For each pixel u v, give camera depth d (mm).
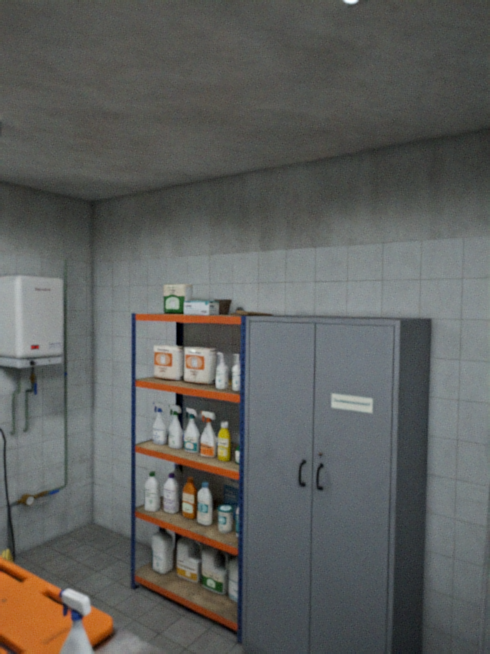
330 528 2268
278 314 2984
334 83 1838
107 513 3993
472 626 2389
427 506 2498
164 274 3538
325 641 2300
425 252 2467
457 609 2427
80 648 1282
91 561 3491
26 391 3521
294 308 2918
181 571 3110
